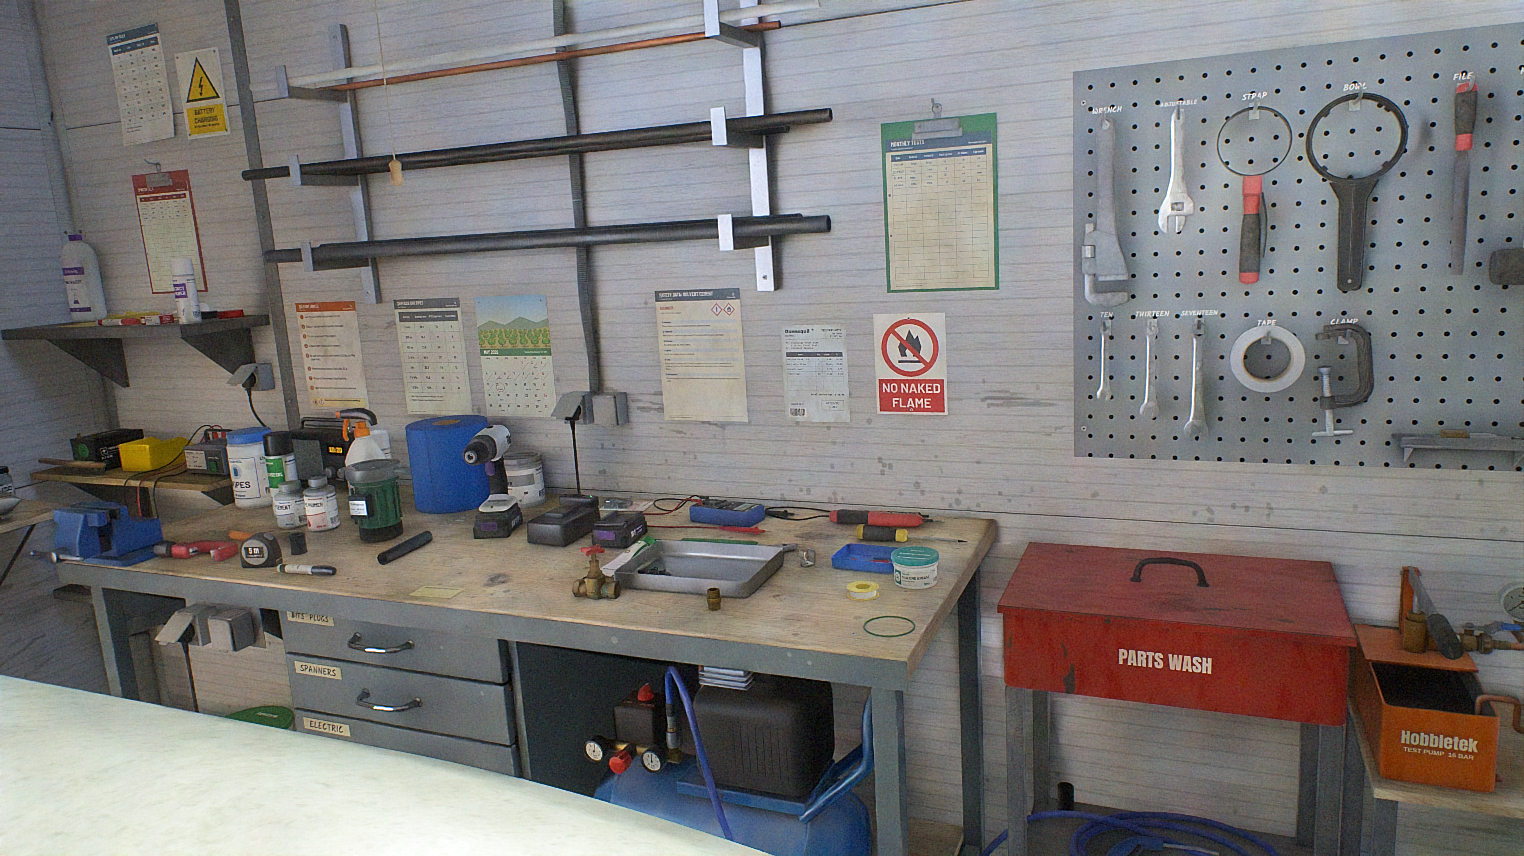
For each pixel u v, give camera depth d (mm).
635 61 2212
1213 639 1614
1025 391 2021
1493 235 1655
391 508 2201
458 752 1898
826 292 2144
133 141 2846
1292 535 1881
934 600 1674
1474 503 1757
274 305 2769
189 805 208
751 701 1753
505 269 2452
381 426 2707
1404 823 1902
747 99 2106
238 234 2774
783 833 1754
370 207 2577
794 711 1720
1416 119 1665
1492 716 1530
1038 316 1983
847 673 1506
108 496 3027
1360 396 1738
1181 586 1769
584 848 201
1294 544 1882
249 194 2729
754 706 1746
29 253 2916
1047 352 1990
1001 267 1992
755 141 2073
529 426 2516
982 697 2185
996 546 2107
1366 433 1783
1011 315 2003
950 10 1936
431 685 1892
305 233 2679
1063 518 2041
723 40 1975
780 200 2144
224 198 2768
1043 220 1944
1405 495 1796
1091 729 2104
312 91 2411
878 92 2019
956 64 1951
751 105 2105
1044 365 1997
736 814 1799
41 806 209
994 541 2107
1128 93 1825
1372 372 1729
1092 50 1853
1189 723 2023
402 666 1912
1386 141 1687
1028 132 1924
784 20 2065
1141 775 2082
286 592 1949
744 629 1603
